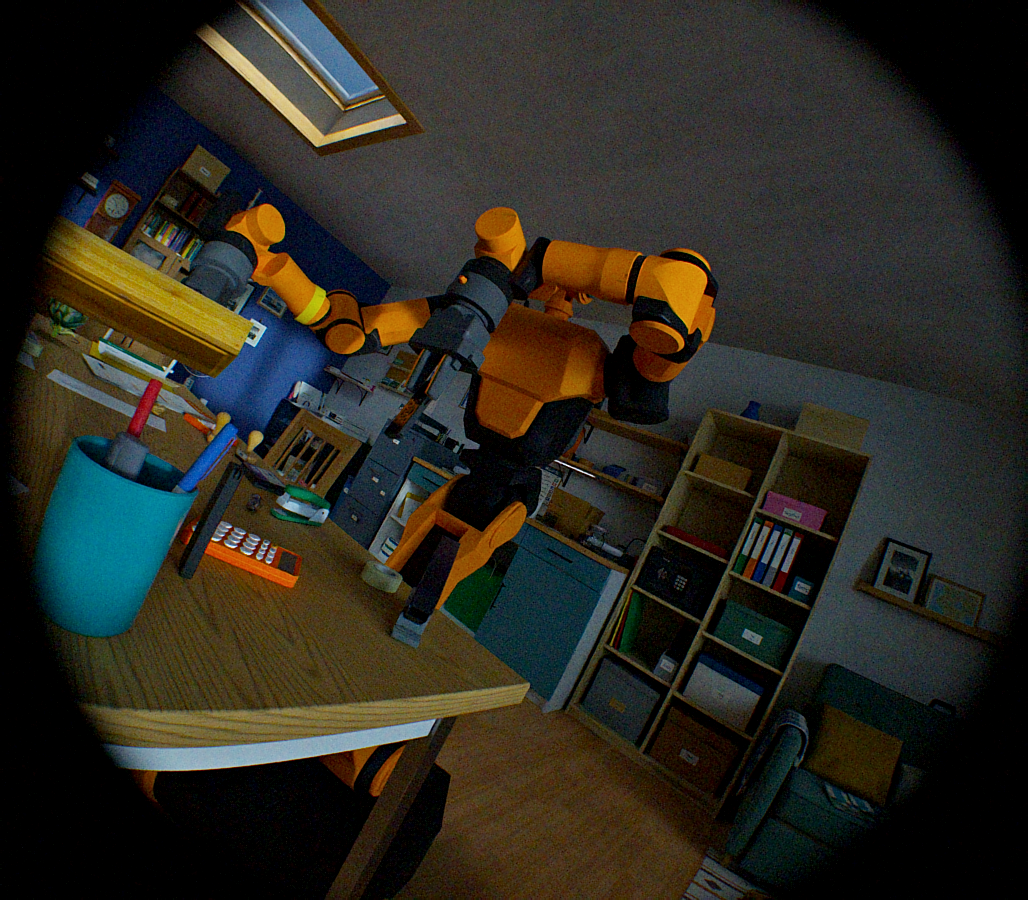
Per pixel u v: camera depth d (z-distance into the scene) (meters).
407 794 0.496
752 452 2.818
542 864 1.198
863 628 2.218
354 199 3.792
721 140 1.710
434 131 2.483
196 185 3.592
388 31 1.893
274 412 5.011
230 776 0.761
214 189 3.641
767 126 1.549
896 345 2.255
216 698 0.249
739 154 1.729
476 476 0.947
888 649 2.124
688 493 2.849
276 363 4.867
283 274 0.800
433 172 2.888
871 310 2.133
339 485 4.496
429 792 1.066
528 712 2.229
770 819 1.473
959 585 2.039
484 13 1.620
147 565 0.248
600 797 1.723
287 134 3.198
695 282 0.603
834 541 2.147
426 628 0.553
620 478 3.218
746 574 2.284
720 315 2.880
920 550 2.193
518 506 0.972
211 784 0.717
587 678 2.491
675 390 3.259
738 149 1.709
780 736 1.721
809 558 2.388
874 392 2.600
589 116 1.913
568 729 2.247
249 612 0.369
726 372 3.120
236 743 0.253
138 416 0.276
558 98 1.892
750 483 2.602
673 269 0.587
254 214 0.698
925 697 1.951
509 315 0.902
